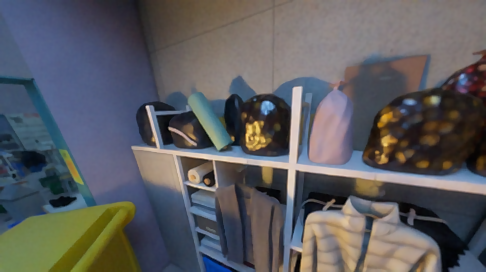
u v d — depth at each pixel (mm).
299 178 1190
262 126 825
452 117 495
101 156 1318
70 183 4415
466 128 490
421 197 927
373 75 811
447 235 680
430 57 727
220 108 1367
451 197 865
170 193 1433
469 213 853
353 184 1078
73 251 833
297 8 888
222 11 1080
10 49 891
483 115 477
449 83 632
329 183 1152
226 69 1215
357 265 716
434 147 534
